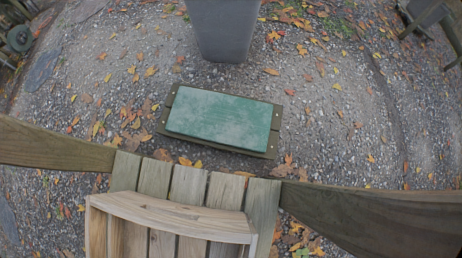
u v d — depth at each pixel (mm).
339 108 660
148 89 682
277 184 335
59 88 704
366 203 106
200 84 686
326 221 157
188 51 733
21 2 921
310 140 625
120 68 717
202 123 565
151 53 734
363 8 898
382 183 563
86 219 192
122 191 297
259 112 575
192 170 343
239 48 597
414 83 716
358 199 118
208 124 564
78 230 507
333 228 140
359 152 608
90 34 802
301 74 701
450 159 567
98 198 207
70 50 780
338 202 146
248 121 567
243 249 246
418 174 563
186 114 574
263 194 330
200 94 594
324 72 701
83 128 638
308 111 649
